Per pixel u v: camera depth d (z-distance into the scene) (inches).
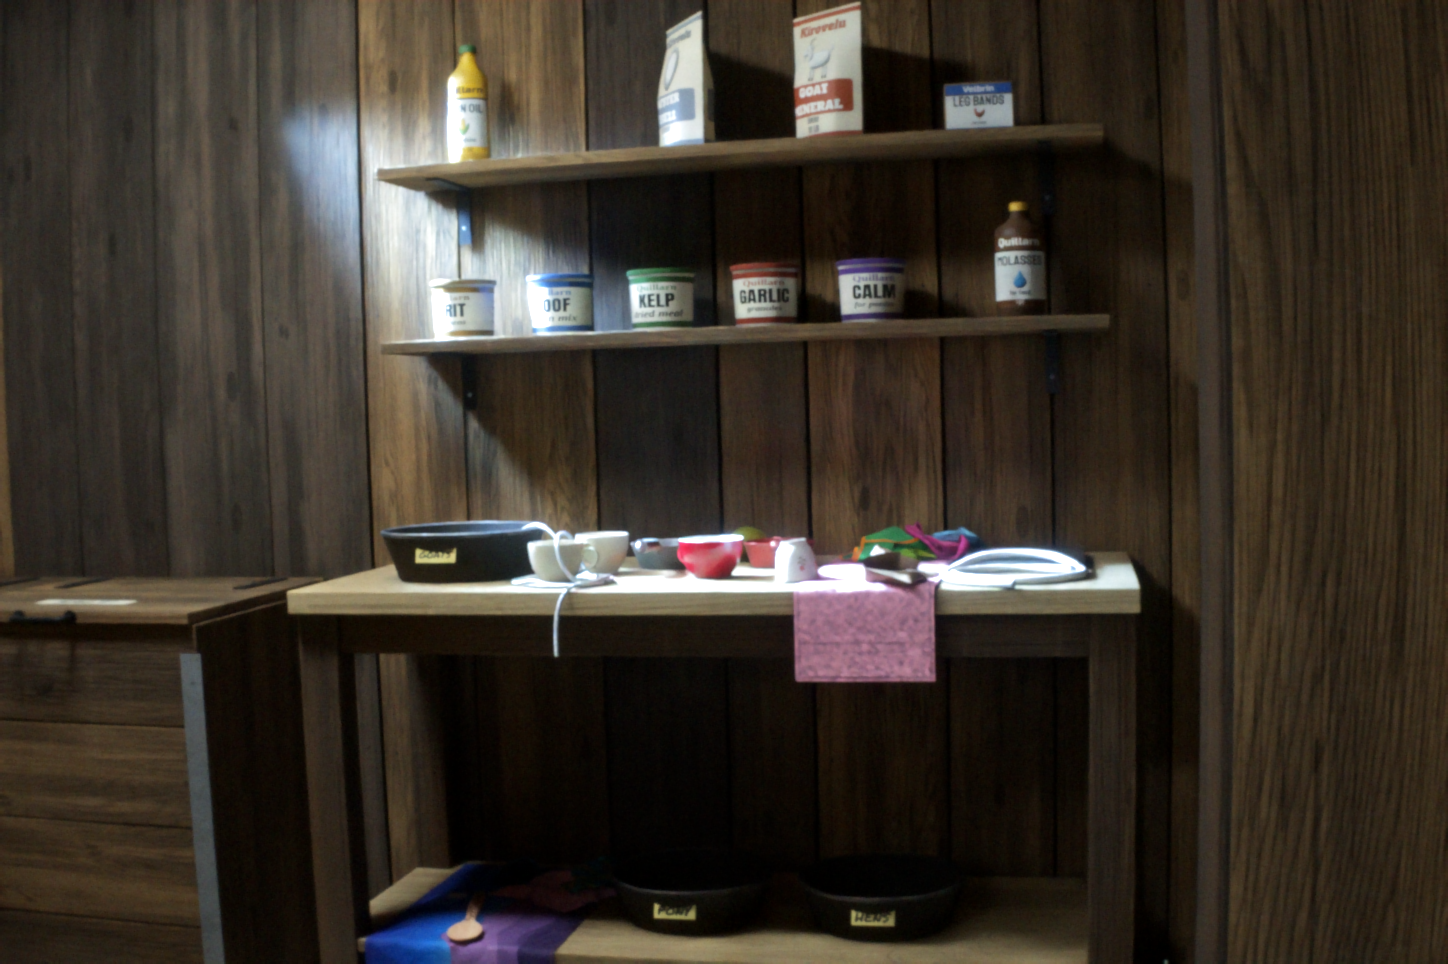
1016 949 102.82
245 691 115.79
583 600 102.00
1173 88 112.96
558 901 115.53
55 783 112.48
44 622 109.47
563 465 124.75
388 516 128.22
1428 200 25.91
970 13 115.65
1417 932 26.78
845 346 119.50
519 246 124.27
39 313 133.80
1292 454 27.26
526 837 127.64
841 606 98.13
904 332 110.60
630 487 123.74
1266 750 27.80
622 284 122.74
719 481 122.53
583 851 126.69
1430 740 26.52
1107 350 115.46
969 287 117.16
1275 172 27.01
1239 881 28.15
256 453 130.35
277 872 119.61
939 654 99.03
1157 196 113.88
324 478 129.04
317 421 128.82
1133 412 115.38
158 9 129.64
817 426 120.38
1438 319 26.00
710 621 101.96
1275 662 27.63
